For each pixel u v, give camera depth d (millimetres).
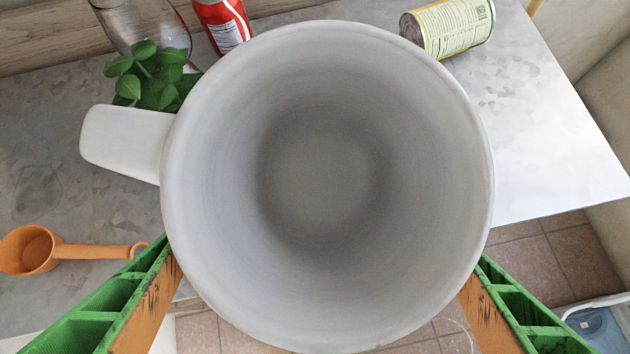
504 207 394
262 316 88
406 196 142
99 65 531
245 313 85
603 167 401
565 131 422
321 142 188
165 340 1100
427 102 95
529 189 399
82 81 522
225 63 83
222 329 1166
